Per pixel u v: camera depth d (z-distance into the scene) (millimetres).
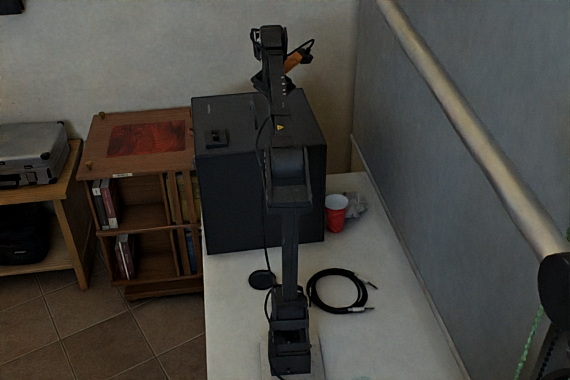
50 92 2479
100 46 2391
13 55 2364
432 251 1452
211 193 1600
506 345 1099
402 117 1583
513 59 971
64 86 2472
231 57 2496
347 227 1826
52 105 2516
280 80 1244
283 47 1343
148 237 2487
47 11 2280
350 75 2624
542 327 963
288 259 1175
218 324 1508
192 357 2278
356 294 1584
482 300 1187
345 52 2554
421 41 566
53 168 2298
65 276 2679
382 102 1759
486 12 1049
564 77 835
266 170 1077
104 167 2099
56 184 2317
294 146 1103
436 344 1436
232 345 1450
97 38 2369
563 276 336
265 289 1606
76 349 2326
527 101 941
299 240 1754
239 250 1740
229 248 1729
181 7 2341
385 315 1519
